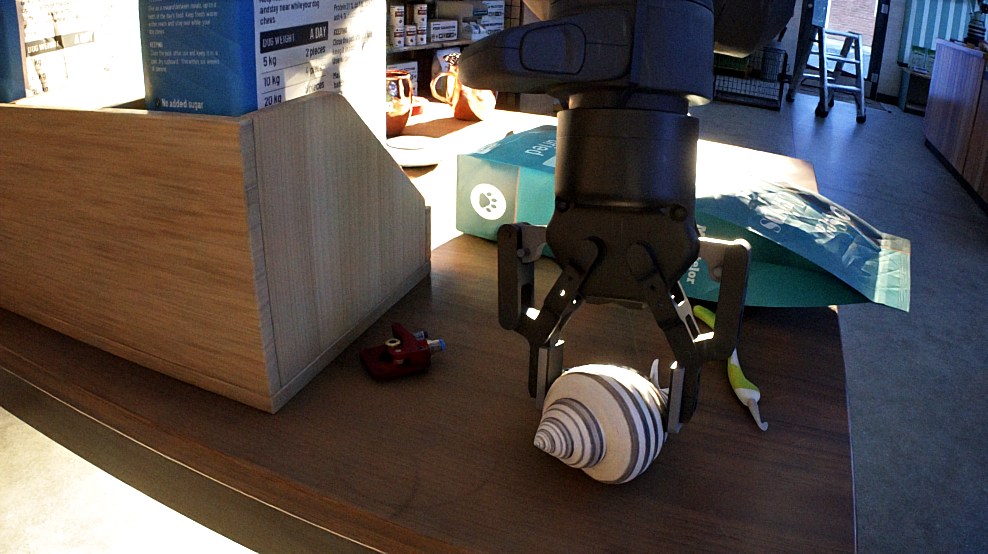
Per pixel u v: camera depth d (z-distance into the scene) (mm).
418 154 906
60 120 394
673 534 346
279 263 401
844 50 5480
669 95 319
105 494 1258
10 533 1115
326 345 473
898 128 5357
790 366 499
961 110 3784
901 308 480
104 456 555
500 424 429
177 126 356
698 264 575
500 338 524
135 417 416
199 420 415
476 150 677
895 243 608
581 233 359
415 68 3609
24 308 508
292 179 396
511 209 654
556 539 343
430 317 549
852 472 387
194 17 352
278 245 396
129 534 1170
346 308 490
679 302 359
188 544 1169
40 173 425
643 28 296
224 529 511
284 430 413
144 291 426
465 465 393
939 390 1700
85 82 487
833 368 496
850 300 507
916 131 5352
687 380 348
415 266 589
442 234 706
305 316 440
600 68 301
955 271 2492
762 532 345
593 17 297
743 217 552
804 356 512
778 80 7119
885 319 2083
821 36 5221
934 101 4495
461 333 529
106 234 419
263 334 399
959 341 1957
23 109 407
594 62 301
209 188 366
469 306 568
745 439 419
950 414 1595
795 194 626
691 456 404
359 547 442
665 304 338
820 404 453
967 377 1760
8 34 426
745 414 443
